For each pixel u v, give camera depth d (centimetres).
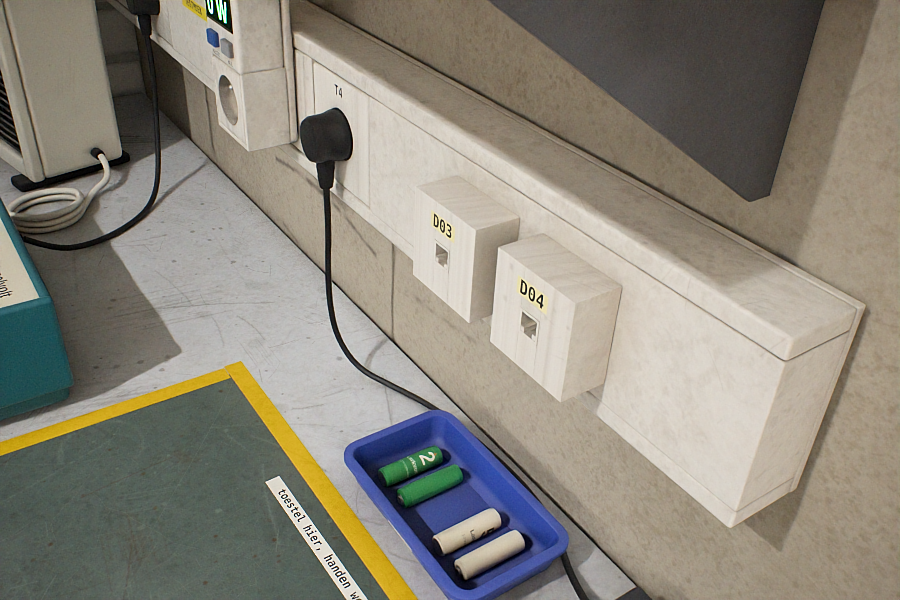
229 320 77.8
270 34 62.5
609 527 57.1
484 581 54.6
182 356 73.1
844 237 36.4
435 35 57.9
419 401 69.1
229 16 61.0
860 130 34.4
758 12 31.6
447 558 56.0
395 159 56.1
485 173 47.8
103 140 99.5
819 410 38.5
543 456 61.5
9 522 57.2
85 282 81.9
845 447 39.4
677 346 38.8
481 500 60.4
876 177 34.4
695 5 29.4
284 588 53.9
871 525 39.4
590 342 41.5
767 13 31.9
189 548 56.1
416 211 49.4
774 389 34.8
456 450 63.6
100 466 61.9
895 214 34.2
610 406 44.2
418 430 63.8
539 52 49.5
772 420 36.0
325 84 61.7
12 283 63.3
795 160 37.3
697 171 42.1
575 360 41.5
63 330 75.3
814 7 33.4
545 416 59.8
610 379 43.6
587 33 27.2
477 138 48.5
